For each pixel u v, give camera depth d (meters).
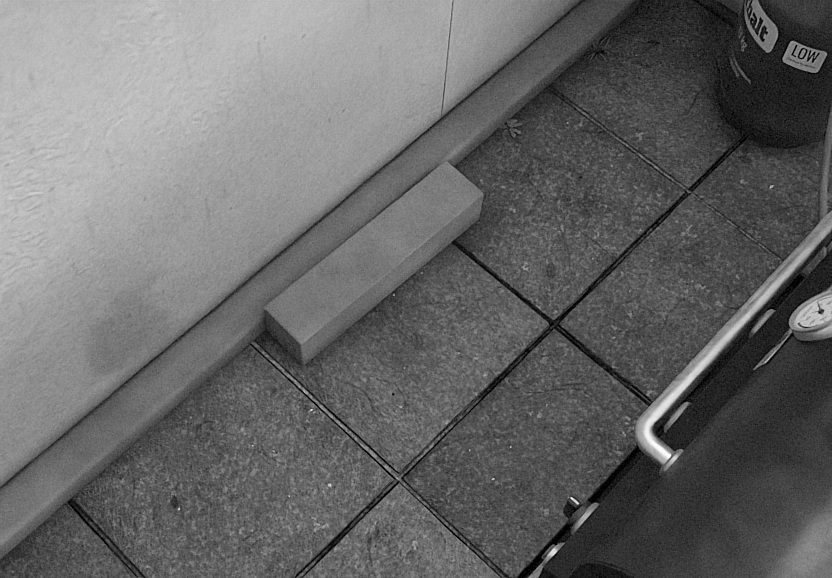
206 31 1.767
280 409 2.324
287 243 2.442
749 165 2.656
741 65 2.549
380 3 2.105
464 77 2.586
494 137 2.668
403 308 2.444
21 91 1.545
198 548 2.181
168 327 2.279
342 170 2.420
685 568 1.159
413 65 2.360
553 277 2.493
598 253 2.527
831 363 1.289
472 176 2.614
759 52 2.472
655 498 1.259
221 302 2.384
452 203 2.455
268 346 2.391
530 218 2.564
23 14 1.459
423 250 2.431
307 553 2.184
